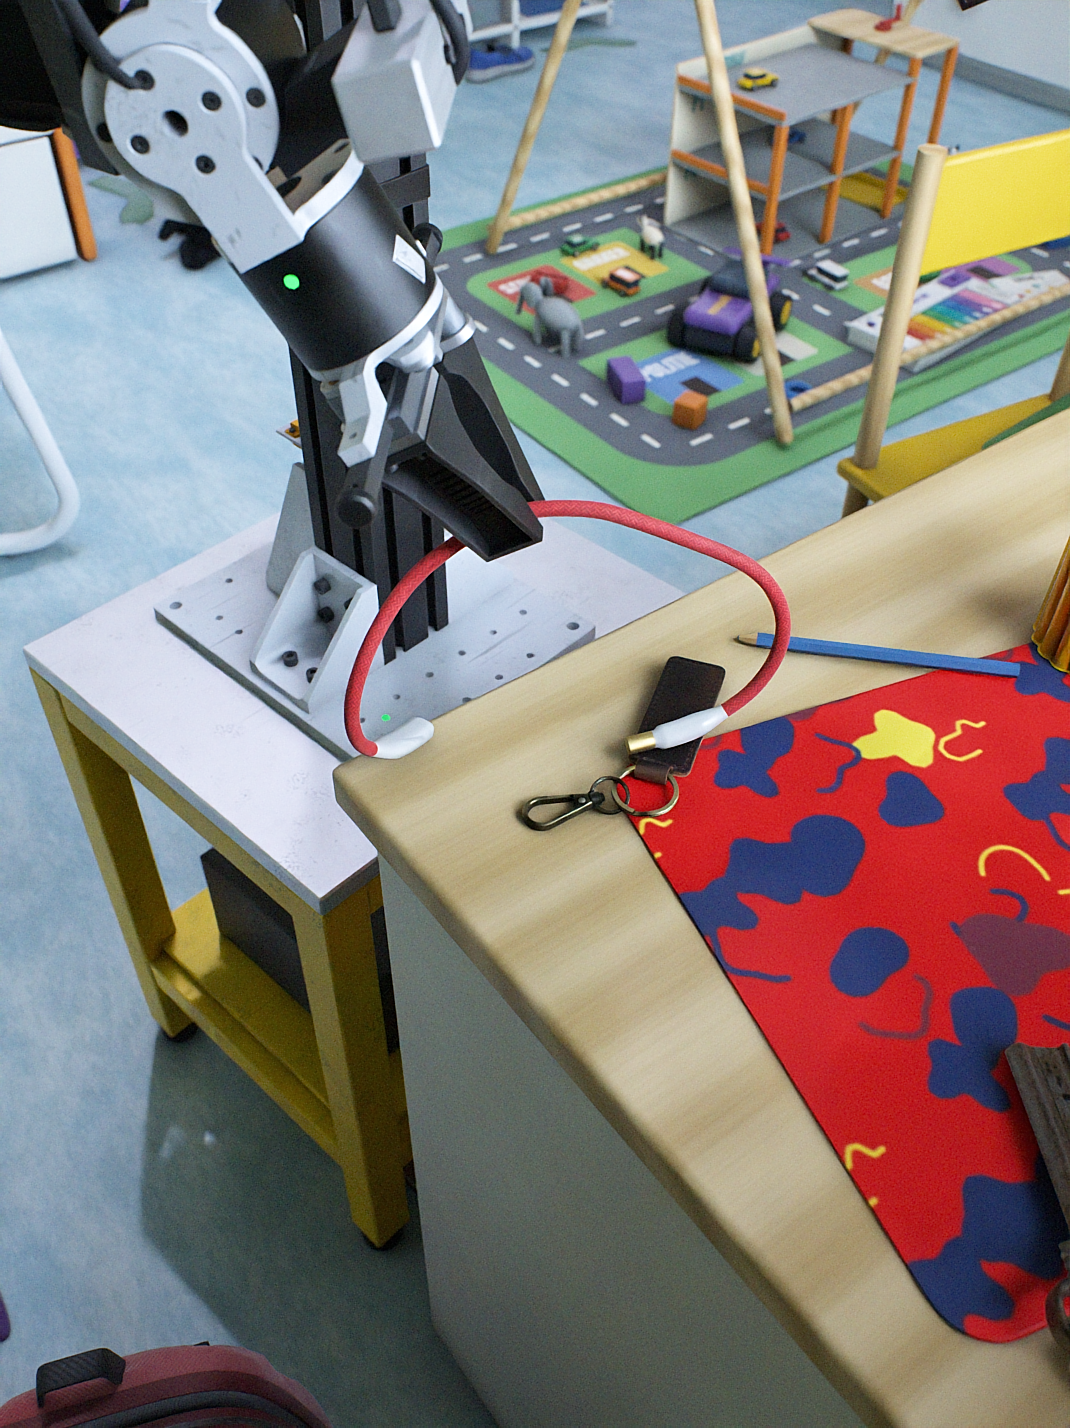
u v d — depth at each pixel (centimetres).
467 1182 74.0
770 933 52.5
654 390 205.7
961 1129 46.3
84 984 124.6
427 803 57.8
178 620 89.1
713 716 58.6
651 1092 47.5
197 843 137.6
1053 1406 39.8
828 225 241.1
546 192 264.2
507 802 57.8
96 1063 118.4
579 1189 58.1
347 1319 102.1
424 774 59.1
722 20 349.6
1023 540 72.5
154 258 240.5
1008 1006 50.1
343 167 40.4
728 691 63.3
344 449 41.3
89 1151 112.2
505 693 63.0
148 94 36.7
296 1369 99.4
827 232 242.1
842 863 55.2
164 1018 116.1
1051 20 289.4
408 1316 102.3
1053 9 288.0
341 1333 101.3
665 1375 59.1
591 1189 56.7
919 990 50.6
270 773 80.0
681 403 195.3
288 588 83.7
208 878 105.3
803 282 233.9
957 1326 41.3
